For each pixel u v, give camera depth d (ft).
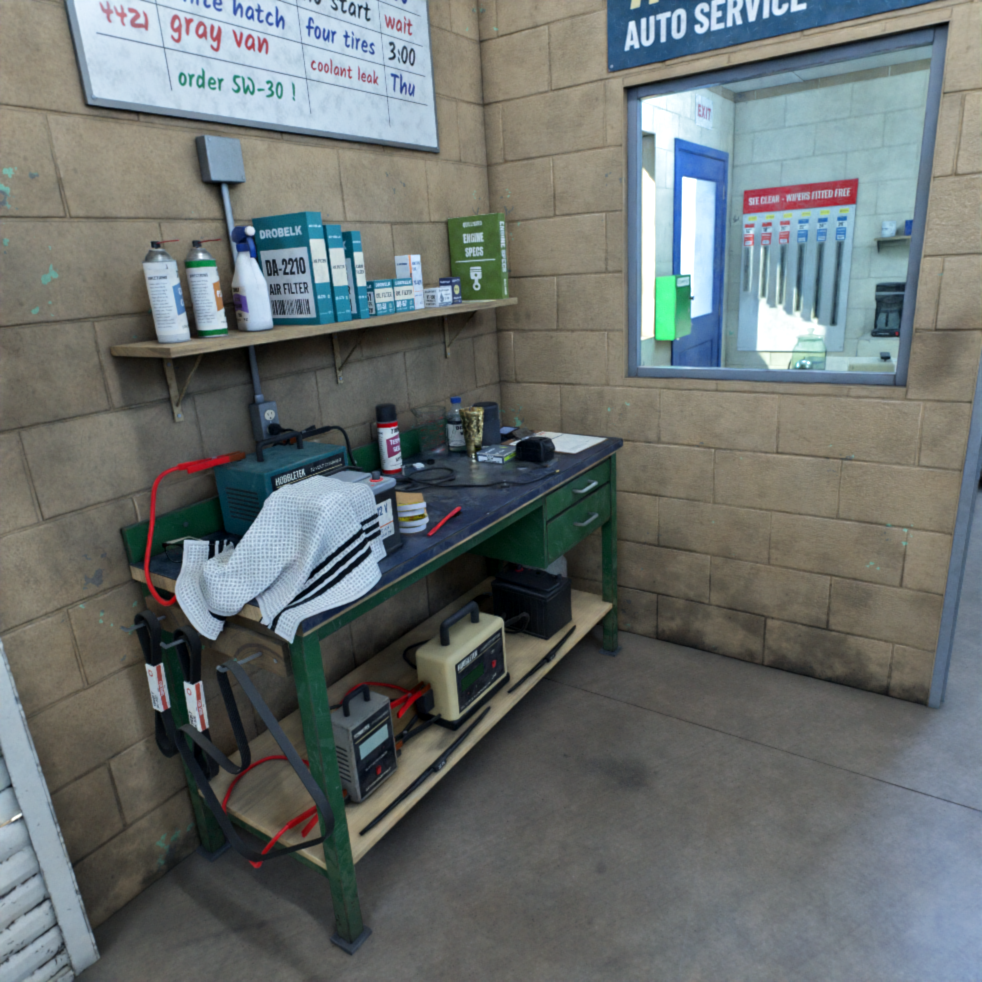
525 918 5.498
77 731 5.331
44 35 4.593
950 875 5.626
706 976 4.970
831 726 7.439
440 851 6.180
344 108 6.681
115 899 5.760
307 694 4.675
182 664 5.015
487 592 9.300
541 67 7.975
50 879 5.013
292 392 6.635
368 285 6.492
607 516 8.388
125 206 5.154
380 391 7.626
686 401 8.161
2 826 4.971
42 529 4.951
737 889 5.626
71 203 4.850
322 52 6.391
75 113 4.808
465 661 6.568
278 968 5.231
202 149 5.511
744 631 8.590
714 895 5.588
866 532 7.483
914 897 5.459
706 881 5.716
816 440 7.494
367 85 6.884
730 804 6.488
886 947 5.090
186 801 6.212
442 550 5.562
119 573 5.453
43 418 4.869
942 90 6.094
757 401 7.717
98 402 5.164
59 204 4.789
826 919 5.329
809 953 5.083
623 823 6.352
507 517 6.502
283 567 4.791
